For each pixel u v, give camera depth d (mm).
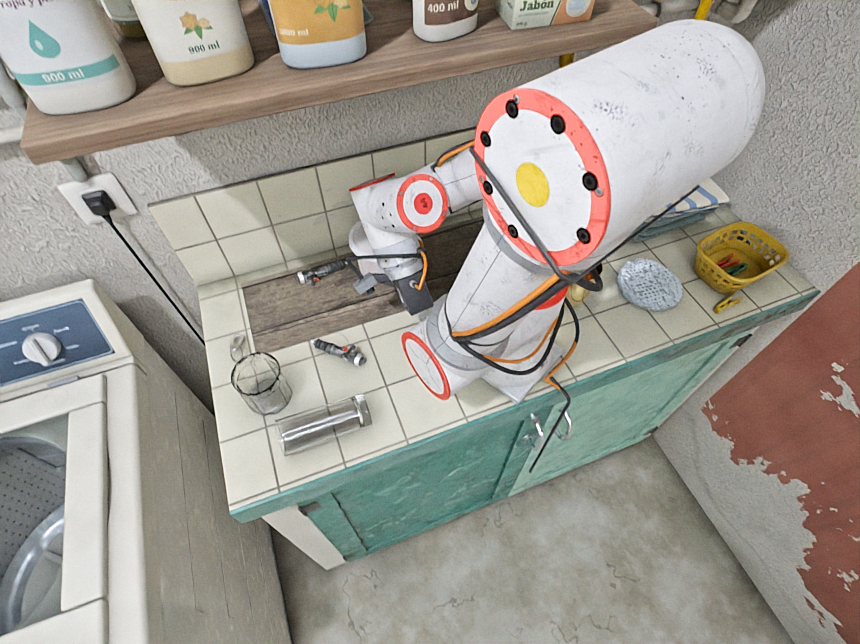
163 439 899
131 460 765
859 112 832
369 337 925
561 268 363
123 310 989
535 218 319
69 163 706
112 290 940
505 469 1227
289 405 842
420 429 816
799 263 1019
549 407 958
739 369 1260
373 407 840
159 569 725
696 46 294
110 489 746
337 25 468
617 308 964
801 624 1317
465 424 820
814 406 1085
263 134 808
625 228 298
